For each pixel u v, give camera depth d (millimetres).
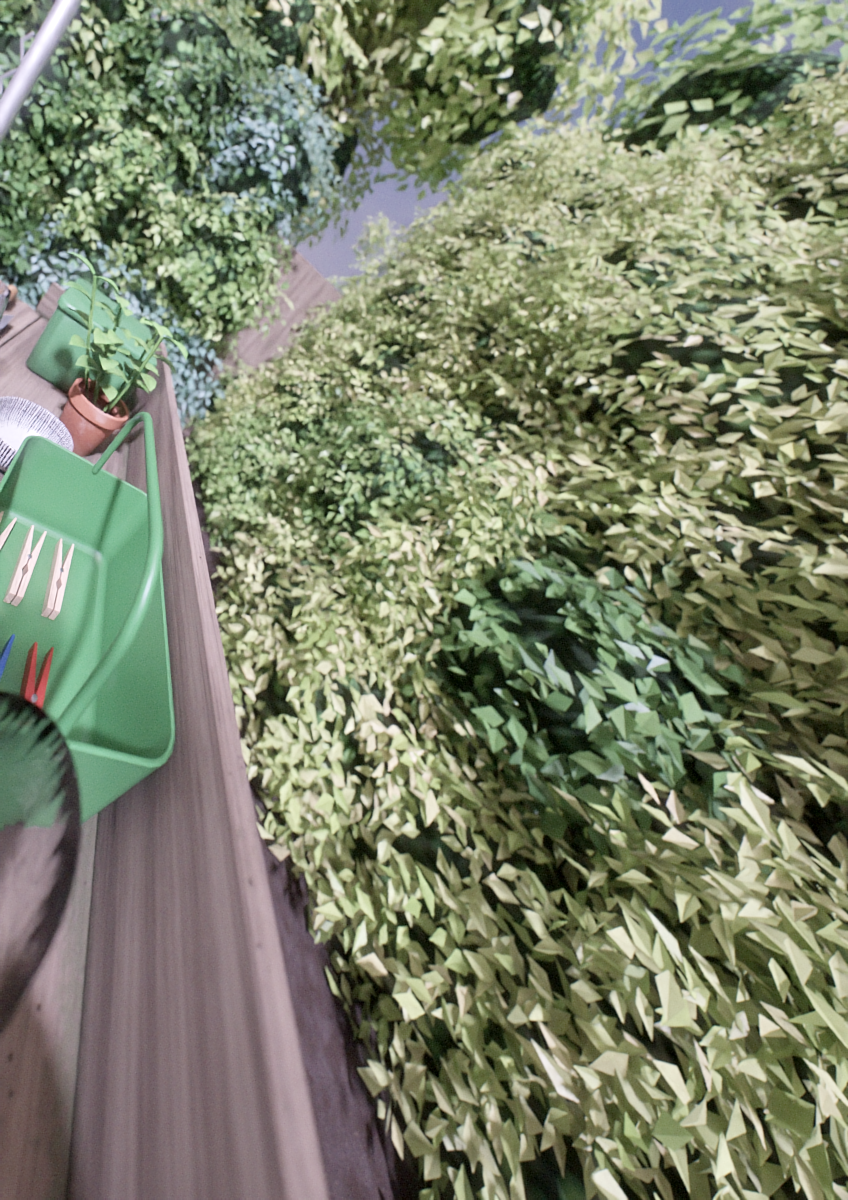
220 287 2380
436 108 4646
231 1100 117
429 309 2114
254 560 1579
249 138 2236
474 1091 668
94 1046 158
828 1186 472
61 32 912
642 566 994
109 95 2055
